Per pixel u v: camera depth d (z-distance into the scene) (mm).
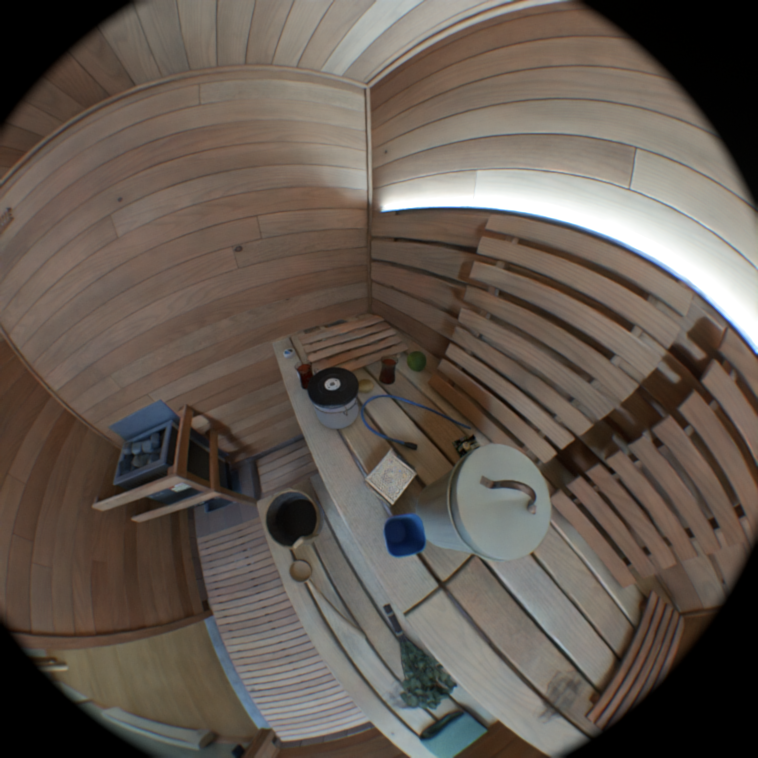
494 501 149
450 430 432
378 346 653
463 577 186
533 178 157
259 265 564
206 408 775
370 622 310
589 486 169
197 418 771
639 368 87
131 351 416
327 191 498
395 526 277
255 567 674
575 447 266
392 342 673
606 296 116
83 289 188
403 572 212
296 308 759
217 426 879
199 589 449
